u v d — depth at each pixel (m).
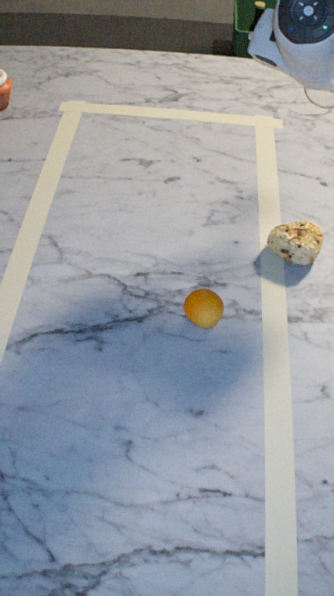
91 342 0.915
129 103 1.323
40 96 1.334
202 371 0.890
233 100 1.346
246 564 0.713
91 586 0.689
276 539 0.734
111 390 0.864
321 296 0.989
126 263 1.019
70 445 0.807
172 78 1.397
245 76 1.416
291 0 0.736
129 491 0.769
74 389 0.863
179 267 1.018
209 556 0.719
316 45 0.742
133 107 1.312
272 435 0.827
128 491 0.769
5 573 0.693
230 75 1.416
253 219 1.098
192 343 0.921
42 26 2.435
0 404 0.842
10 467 0.782
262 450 0.813
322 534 0.739
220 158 1.208
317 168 1.201
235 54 2.108
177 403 0.855
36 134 1.241
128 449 0.807
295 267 1.027
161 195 1.130
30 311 0.948
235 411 0.850
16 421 0.826
